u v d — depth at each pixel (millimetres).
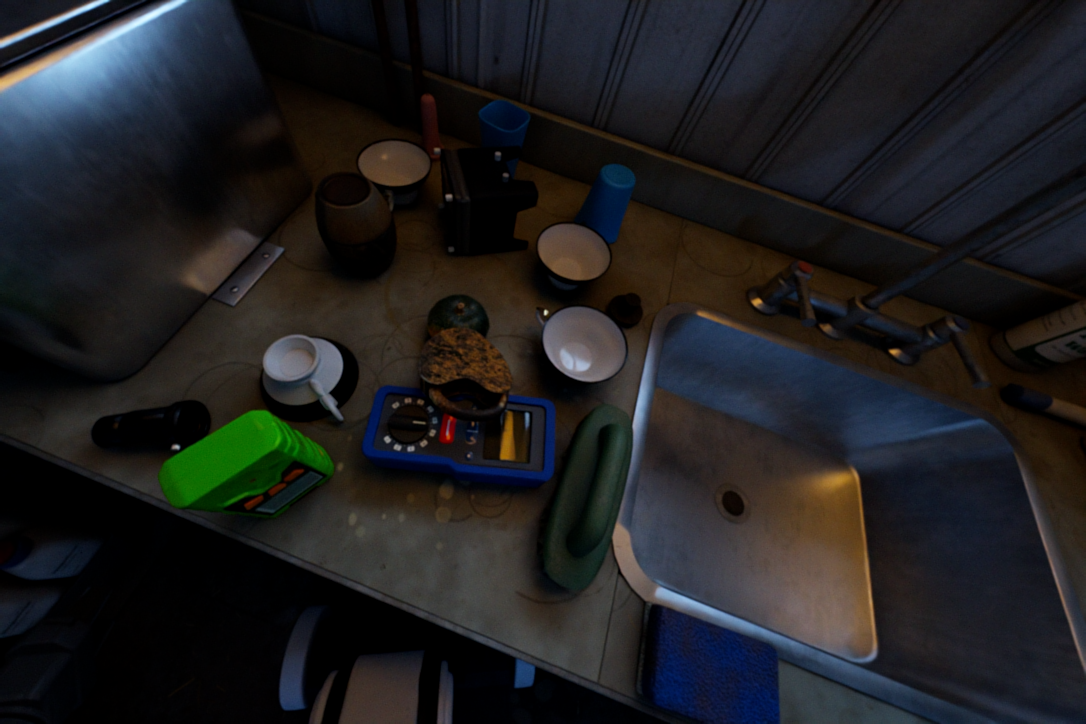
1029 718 390
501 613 337
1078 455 500
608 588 357
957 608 480
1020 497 465
